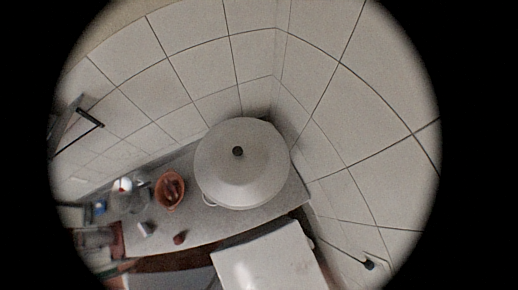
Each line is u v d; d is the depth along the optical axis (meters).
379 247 0.193
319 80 0.272
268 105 0.677
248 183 0.356
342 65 0.190
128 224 0.559
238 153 0.362
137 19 0.162
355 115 0.213
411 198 0.118
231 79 0.444
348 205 0.313
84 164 0.394
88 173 0.454
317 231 0.617
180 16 0.202
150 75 0.296
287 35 0.287
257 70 0.448
